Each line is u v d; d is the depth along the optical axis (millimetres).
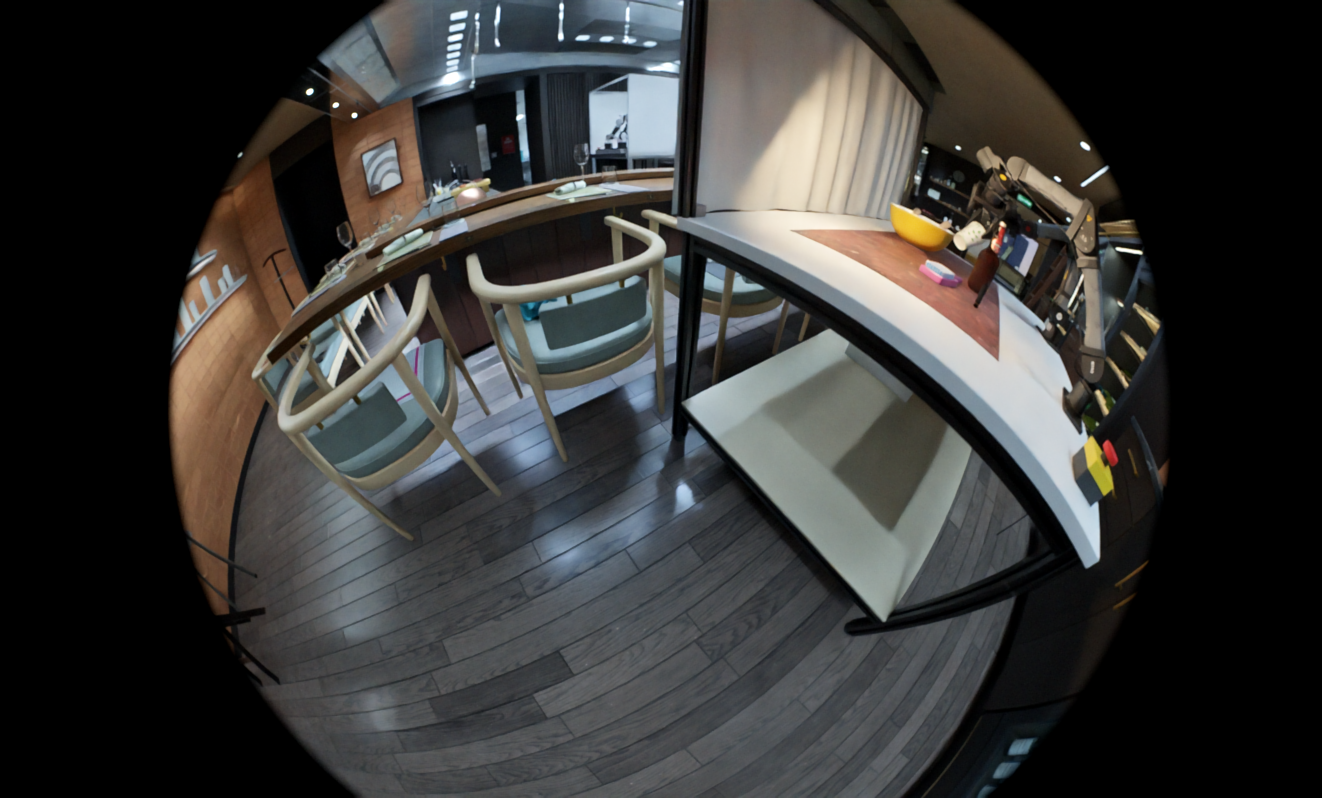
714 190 597
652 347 1541
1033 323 571
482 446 1107
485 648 620
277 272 986
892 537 671
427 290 671
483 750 372
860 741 408
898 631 651
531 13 608
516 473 1040
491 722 453
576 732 487
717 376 1333
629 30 1155
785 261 427
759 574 838
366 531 776
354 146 1007
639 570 848
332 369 874
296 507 718
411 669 492
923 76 831
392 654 501
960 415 292
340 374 1403
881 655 607
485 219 844
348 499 843
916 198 3979
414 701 413
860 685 552
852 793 257
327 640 400
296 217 1356
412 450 635
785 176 673
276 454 870
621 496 1008
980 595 278
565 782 354
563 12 695
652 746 476
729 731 507
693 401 987
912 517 705
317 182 1339
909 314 353
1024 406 240
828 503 753
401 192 1785
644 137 2133
